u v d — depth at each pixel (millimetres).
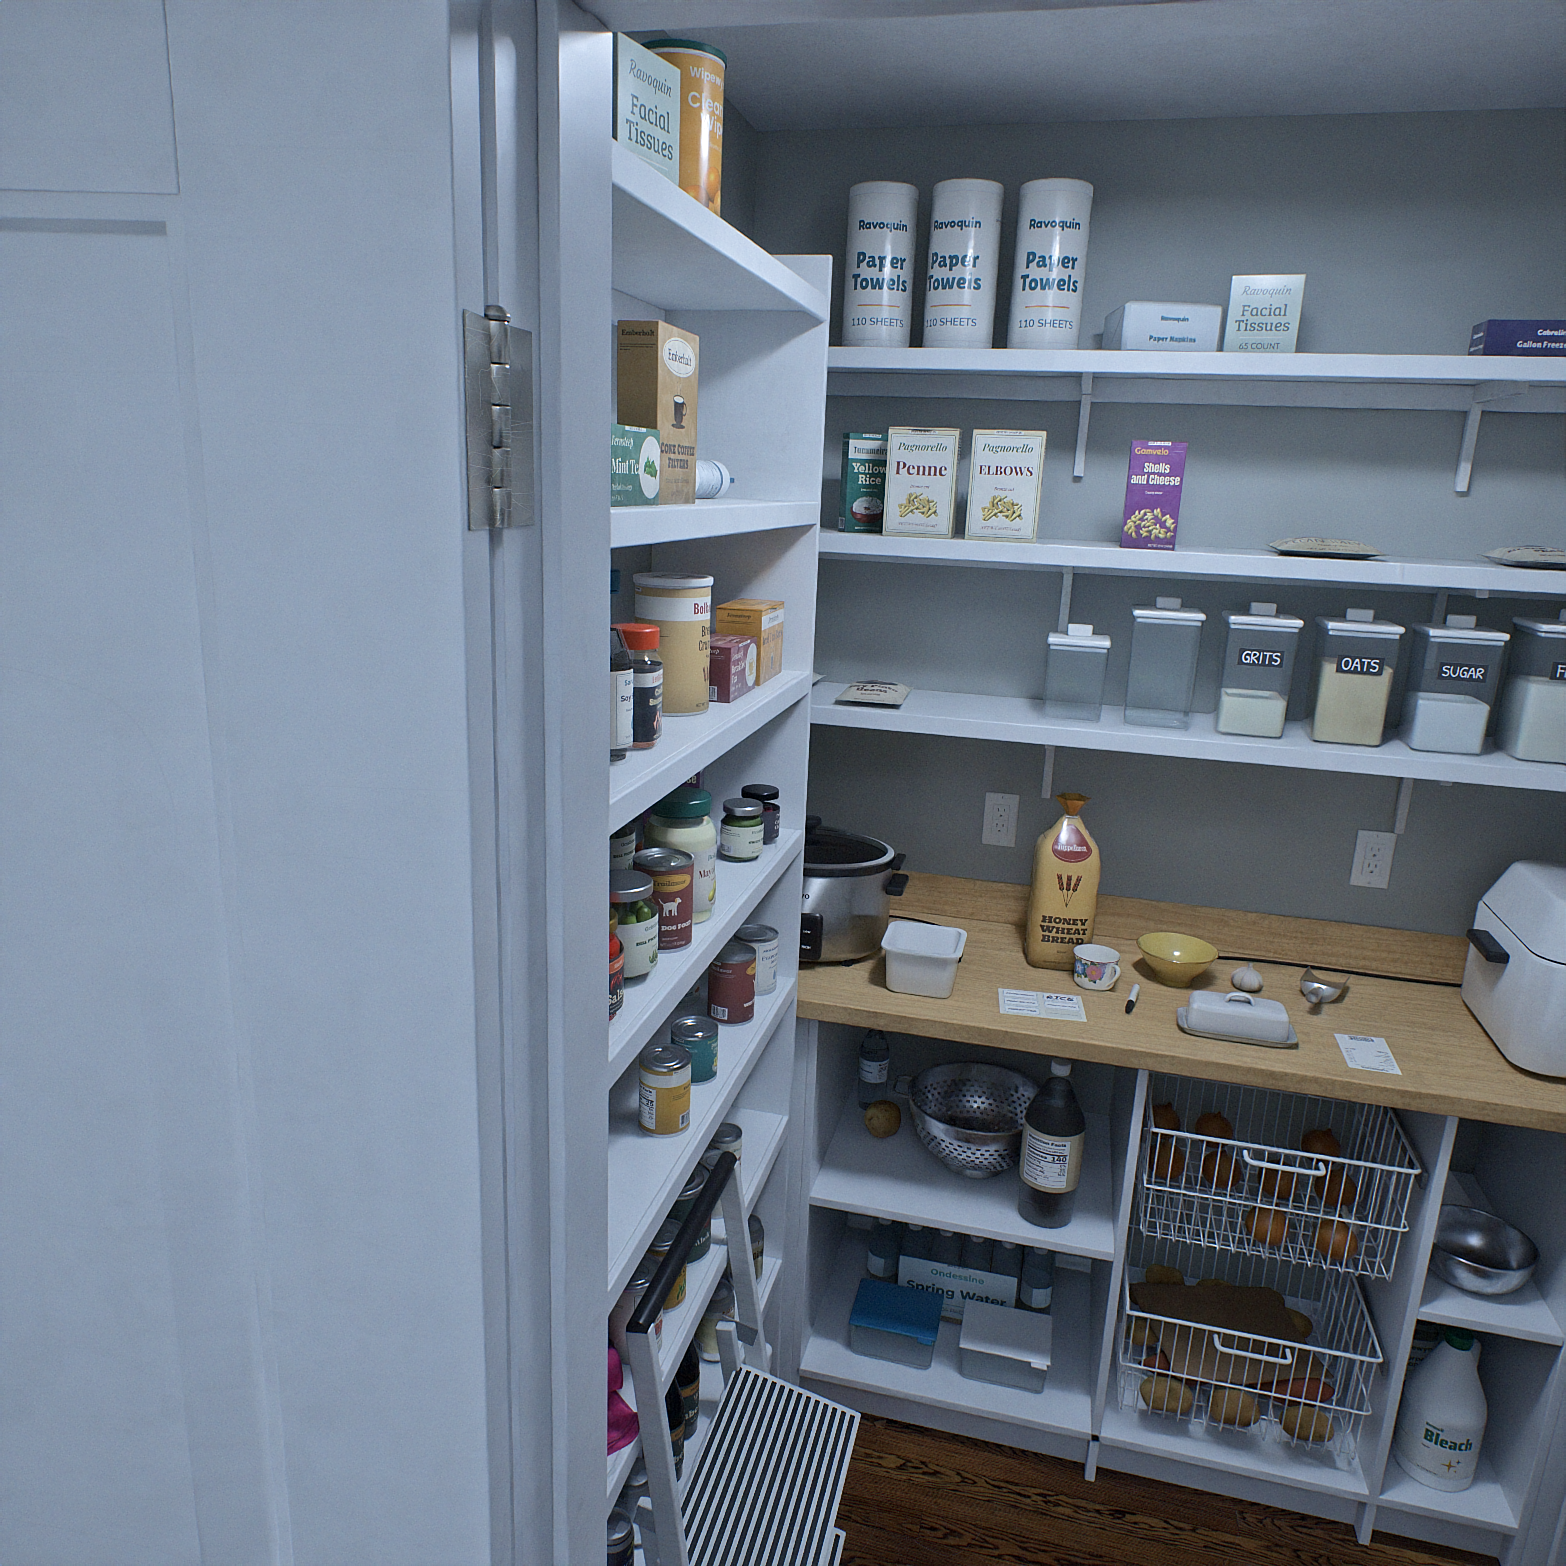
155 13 448
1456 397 2049
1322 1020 2089
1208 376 2092
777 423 1822
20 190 469
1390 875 2283
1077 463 2228
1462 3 1549
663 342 1250
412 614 499
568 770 610
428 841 525
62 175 466
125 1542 647
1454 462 2090
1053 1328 2452
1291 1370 2195
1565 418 2033
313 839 529
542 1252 670
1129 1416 2227
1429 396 2059
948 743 2441
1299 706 2252
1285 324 1916
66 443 496
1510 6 1552
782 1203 2155
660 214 1084
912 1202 2207
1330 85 1875
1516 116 1949
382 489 487
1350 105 1966
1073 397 2204
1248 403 2133
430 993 544
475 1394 599
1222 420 2168
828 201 2249
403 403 477
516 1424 665
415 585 496
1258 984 2181
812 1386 2365
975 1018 2040
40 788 537
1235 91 1922
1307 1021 2082
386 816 523
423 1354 595
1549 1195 2029
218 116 456
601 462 638
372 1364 599
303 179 459
